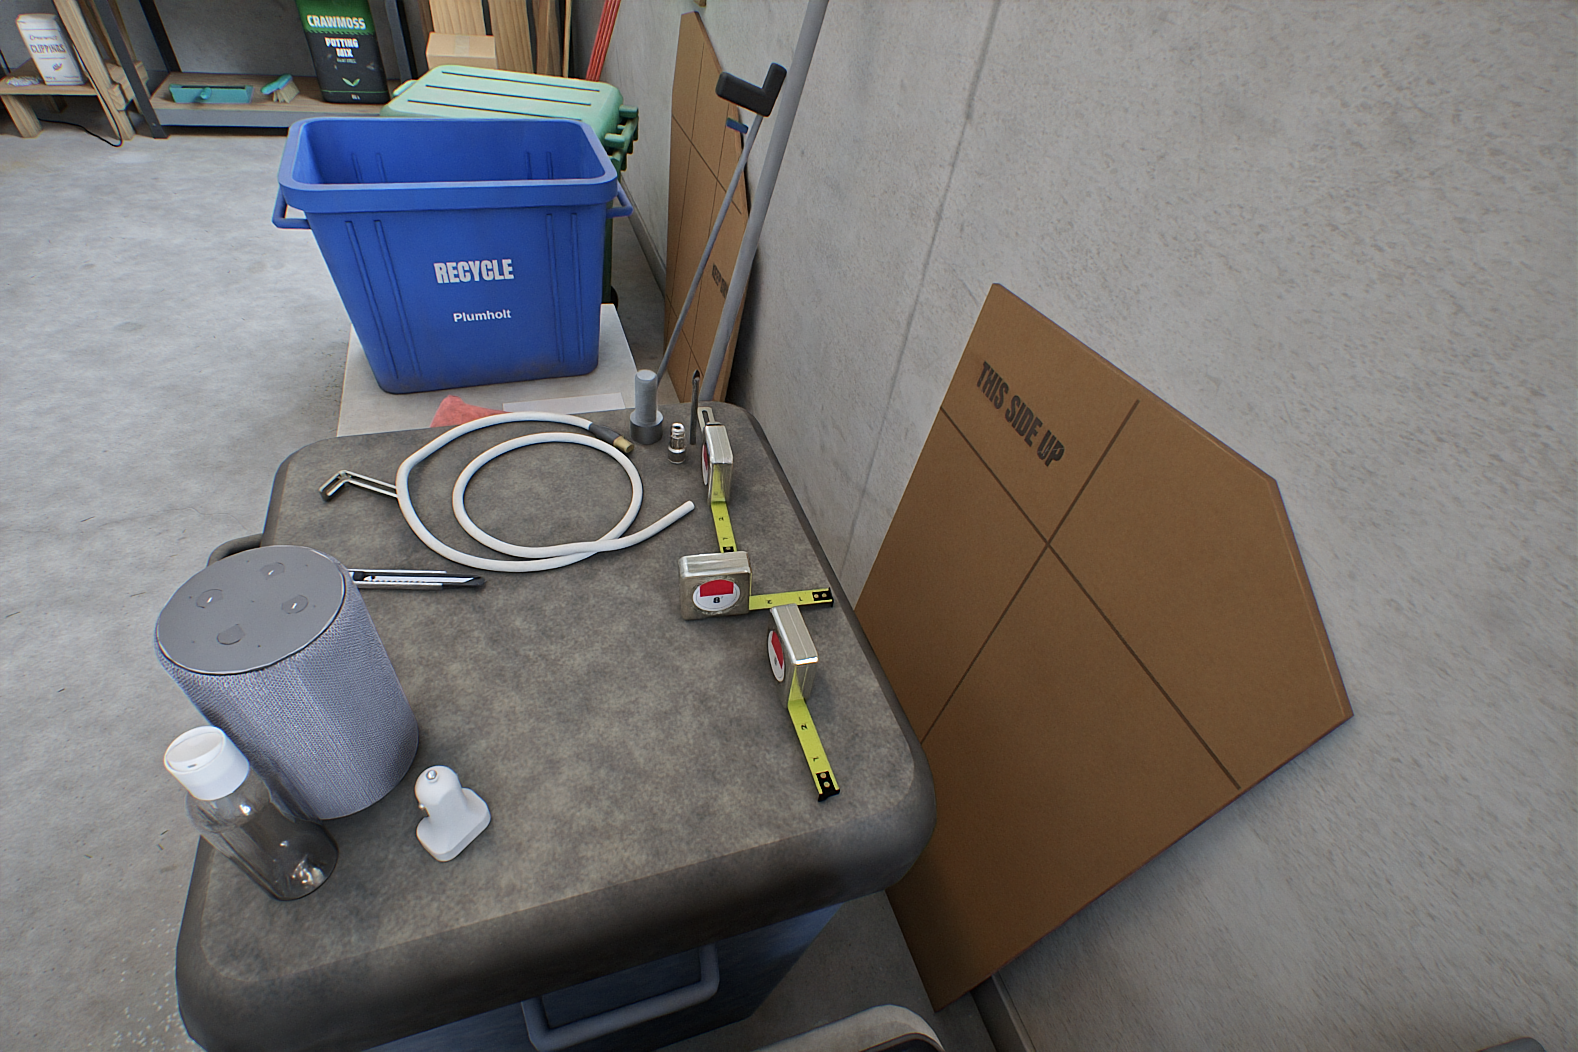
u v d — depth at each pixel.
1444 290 0.384
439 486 0.606
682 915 0.417
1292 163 0.448
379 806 0.417
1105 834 0.646
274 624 0.323
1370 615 0.442
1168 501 0.555
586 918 0.394
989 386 0.741
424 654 0.491
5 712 1.117
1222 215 0.495
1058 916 0.714
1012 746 0.759
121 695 1.156
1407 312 0.402
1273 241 0.465
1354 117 0.413
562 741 0.458
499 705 0.471
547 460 0.643
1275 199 0.460
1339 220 0.427
